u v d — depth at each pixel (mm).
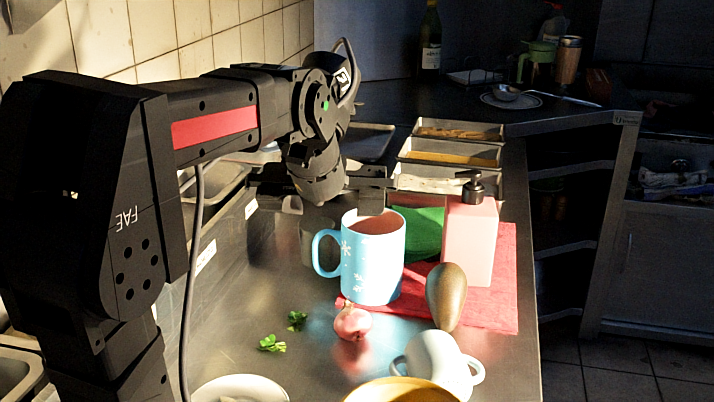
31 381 562
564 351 2225
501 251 1071
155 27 1071
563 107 1924
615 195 2037
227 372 778
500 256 1055
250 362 797
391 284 904
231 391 733
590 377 2100
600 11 2478
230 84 413
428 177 1335
